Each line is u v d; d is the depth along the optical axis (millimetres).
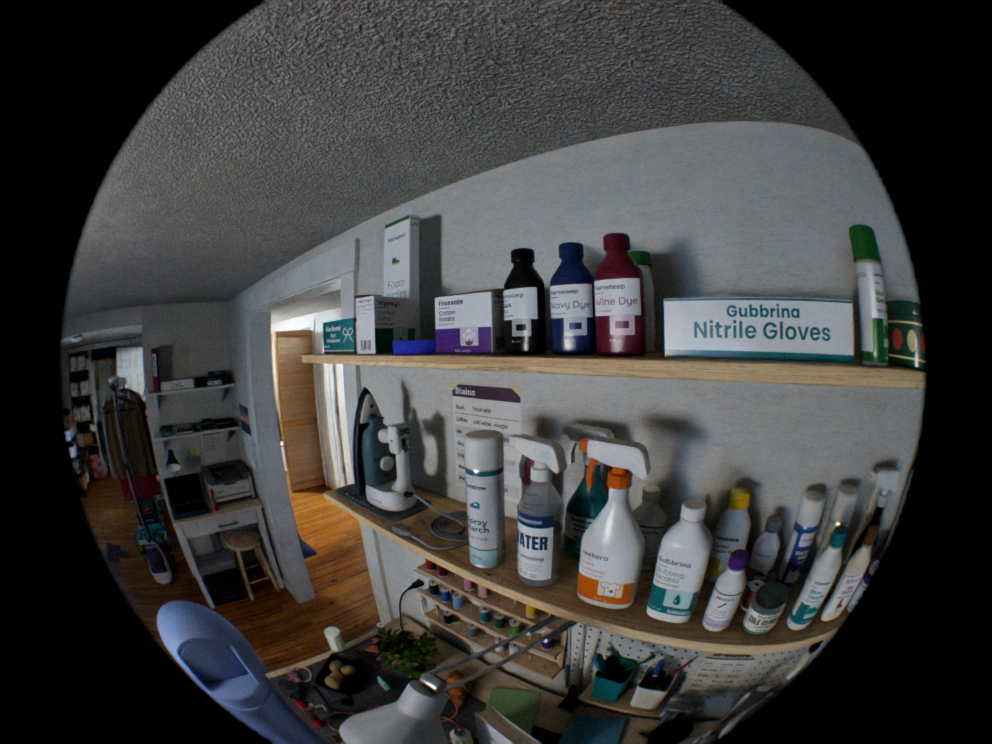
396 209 964
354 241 1072
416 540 694
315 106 426
